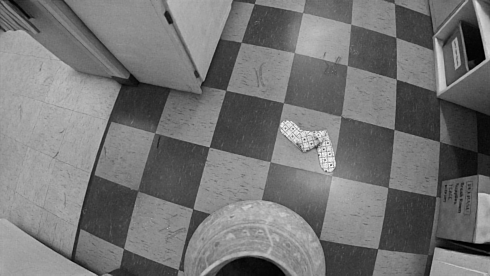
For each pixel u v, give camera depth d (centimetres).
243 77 130.7
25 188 114.0
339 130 122.6
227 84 129.7
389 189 114.2
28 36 145.4
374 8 144.5
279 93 128.0
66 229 108.5
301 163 118.3
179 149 120.6
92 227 109.4
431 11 142.7
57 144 121.5
